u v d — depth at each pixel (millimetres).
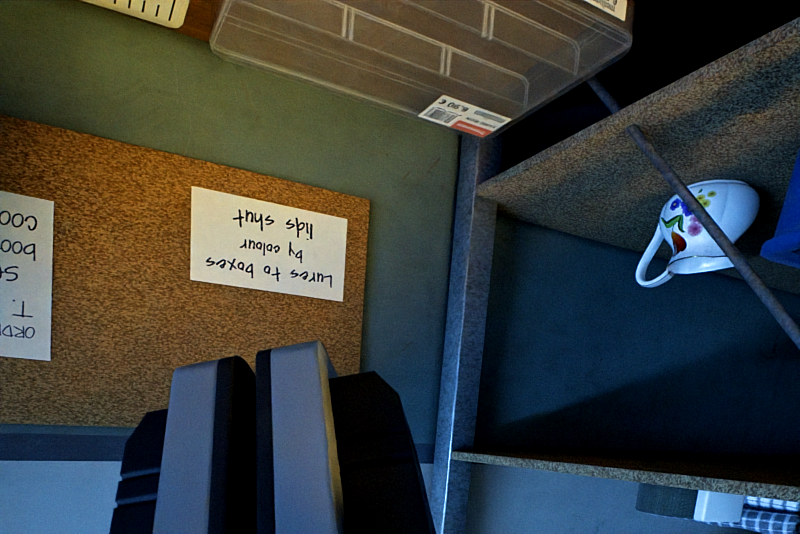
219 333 546
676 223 557
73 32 453
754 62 363
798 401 1015
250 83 519
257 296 554
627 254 764
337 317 594
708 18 700
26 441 499
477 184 600
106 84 471
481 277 626
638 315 795
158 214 502
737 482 378
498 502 751
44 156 457
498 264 676
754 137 456
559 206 621
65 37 452
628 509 868
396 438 56
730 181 533
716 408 914
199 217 516
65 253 477
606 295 762
